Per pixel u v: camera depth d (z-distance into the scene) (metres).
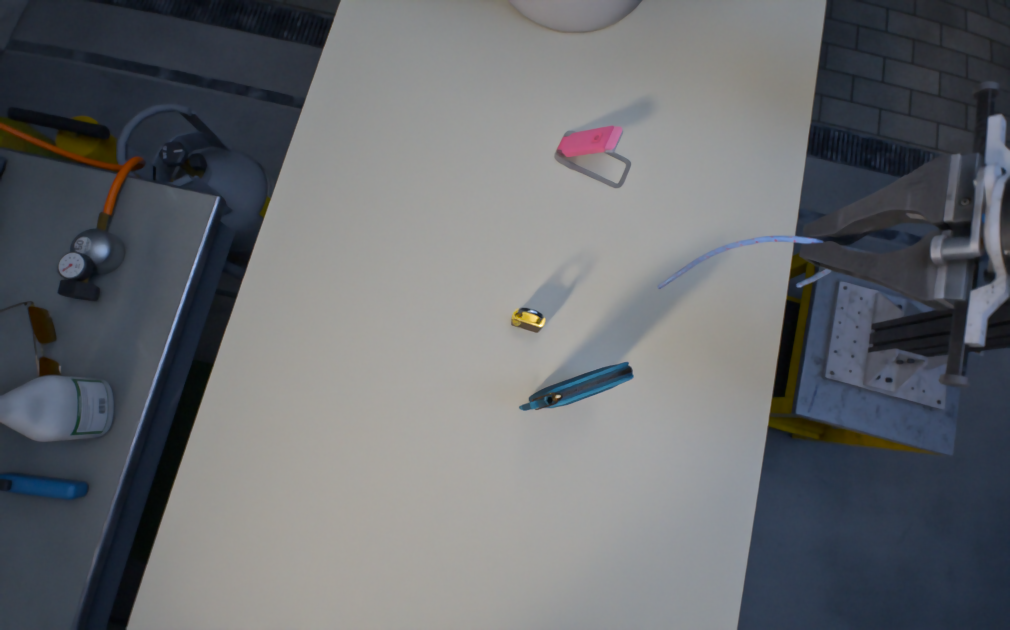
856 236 0.325
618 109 0.712
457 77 0.715
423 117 0.702
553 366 0.647
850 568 1.313
